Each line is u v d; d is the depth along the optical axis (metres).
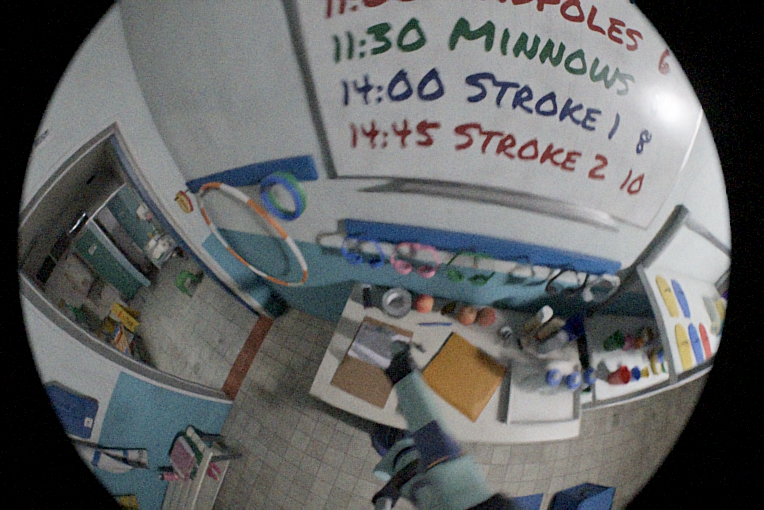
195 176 0.746
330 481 0.790
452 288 0.753
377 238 0.639
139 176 0.580
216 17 0.184
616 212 0.258
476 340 0.669
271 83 0.351
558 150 0.261
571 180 0.286
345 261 0.853
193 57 0.273
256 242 1.029
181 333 1.716
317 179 0.539
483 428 0.442
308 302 1.509
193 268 2.567
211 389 1.124
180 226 0.840
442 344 0.687
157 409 0.535
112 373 0.324
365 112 0.359
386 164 0.443
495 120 0.284
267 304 1.683
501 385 0.528
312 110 0.396
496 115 0.276
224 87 0.366
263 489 0.679
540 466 0.559
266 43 0.266
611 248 0.334
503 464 0.687
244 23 0.216
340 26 0.222
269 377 1.387
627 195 0.214
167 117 0.473
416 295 0.854
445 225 0.540
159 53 0.223
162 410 0.569
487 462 0.737
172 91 0.369
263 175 0.578
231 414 1.121
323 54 0.274
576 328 0.512
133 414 0.353
